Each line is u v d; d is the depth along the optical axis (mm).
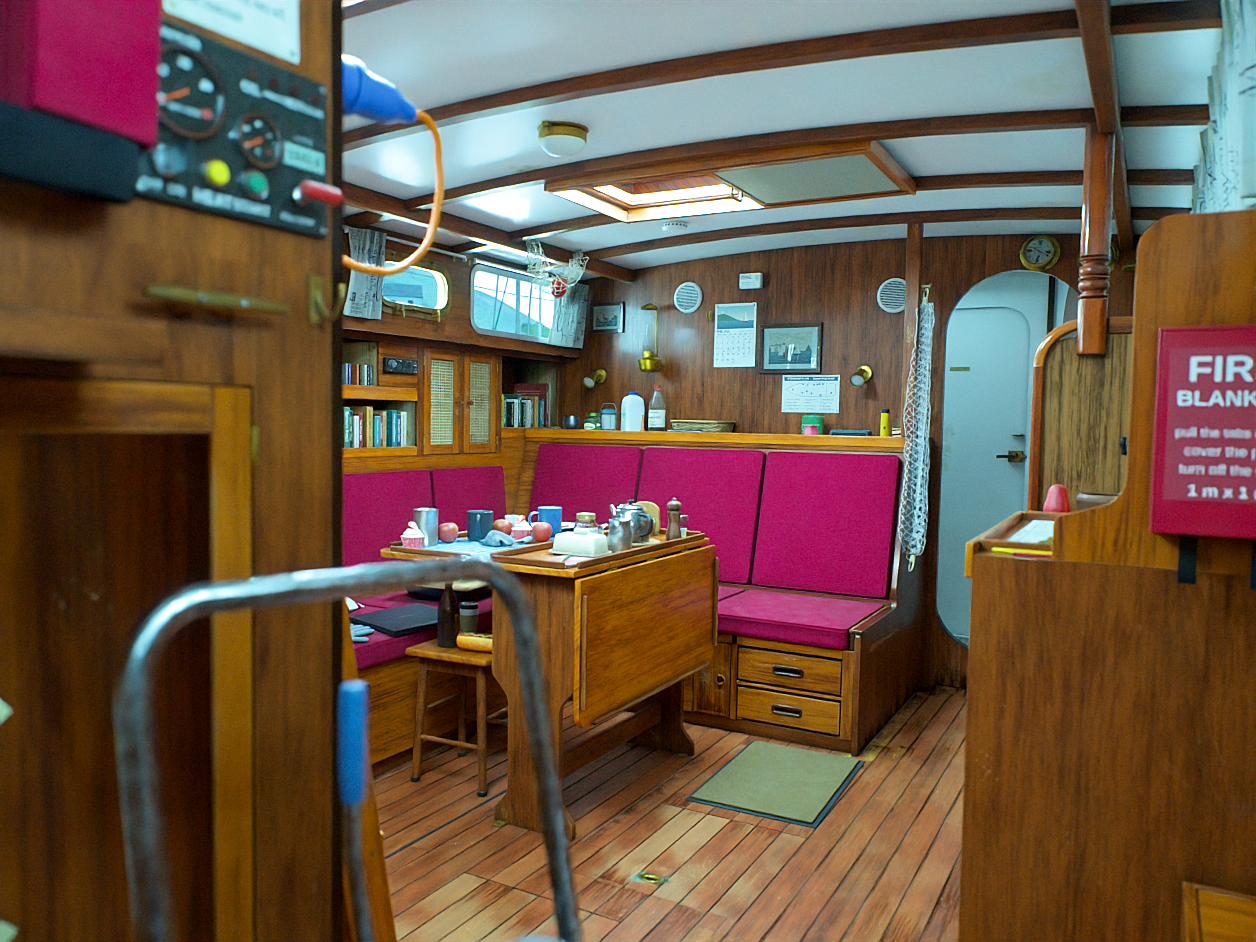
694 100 2393
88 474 801
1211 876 1411
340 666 1056
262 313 907
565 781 2945
